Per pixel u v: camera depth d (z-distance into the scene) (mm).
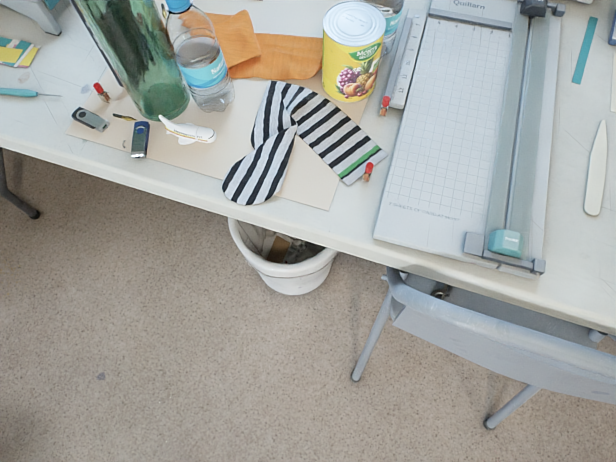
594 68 627
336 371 1174
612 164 563
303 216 542
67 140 595
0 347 1217
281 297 1258
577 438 1098
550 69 608
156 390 1164
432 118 579
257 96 618
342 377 1167
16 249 1335
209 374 1177
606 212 536
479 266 512
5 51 659
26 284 1290
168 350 1205
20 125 607
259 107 597
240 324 1230
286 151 562
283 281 1104
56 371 1188
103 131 599
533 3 623
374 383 1160
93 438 1120
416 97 593
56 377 1182
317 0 692
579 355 423
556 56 617
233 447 1105
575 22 664
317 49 648
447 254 505
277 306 1248
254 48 634
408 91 617
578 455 1083
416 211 525
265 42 653
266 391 1157
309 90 616
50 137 598
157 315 1245
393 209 526
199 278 1286
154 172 572
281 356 1192
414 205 528
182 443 1111
